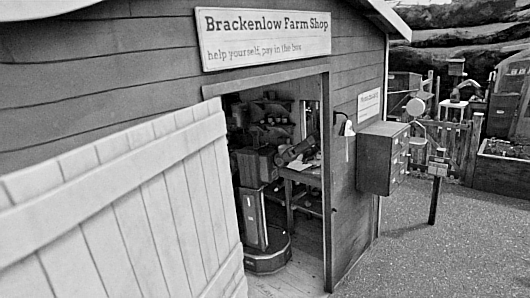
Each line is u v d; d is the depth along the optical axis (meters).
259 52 1.491
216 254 1.343
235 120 3.980
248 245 3.000
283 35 1.602
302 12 1.688
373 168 2.507
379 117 2.834
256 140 2.769
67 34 0.884
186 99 1.252
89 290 0.721
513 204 3.692
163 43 1.135
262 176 2.780
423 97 6.145
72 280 0.676
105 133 1.034
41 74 0.853
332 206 2.380
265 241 2.918
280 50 1.604
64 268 0.657
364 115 2.555
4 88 0.804
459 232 3.280
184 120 1.081
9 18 0.689
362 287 2.705
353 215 2.769
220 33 1.298
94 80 0.973
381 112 2.844
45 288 0.623
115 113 1.047
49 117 0.887
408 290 2.593
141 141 0.889
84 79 0.948
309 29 1.762
